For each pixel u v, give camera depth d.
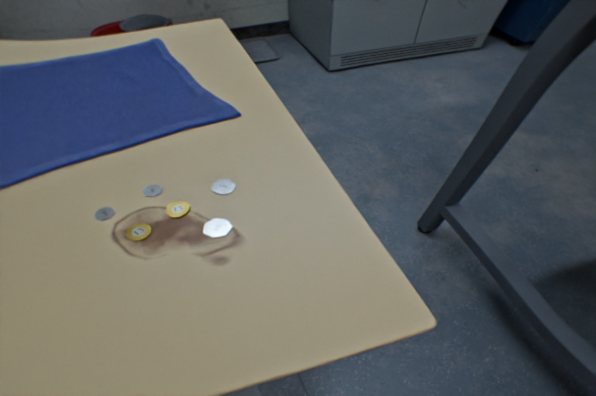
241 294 0.292
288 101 1.625
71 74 0.527
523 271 1.038
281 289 0.294
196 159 0.399
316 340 0.266
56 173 0.390
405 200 1.226
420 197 1.234
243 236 0.329
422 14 1.599
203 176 0.381
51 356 0.261
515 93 0.590
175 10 1.766
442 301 0.985
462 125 1.487
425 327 0.271
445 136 1.442
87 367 0.255
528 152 1.373
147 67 0.530
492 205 1.204
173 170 0.388
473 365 0.869
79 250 0.323
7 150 0.412
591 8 0.464
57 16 1.661
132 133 0.426
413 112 1.551
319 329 0.272
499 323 0.938
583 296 0.981
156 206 0.355
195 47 0.578
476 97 1.621
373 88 1.680
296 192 0.364
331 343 0.264
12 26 1.668
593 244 1.092
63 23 1.686
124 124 0.439
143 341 0.267
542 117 1.519
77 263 0.313
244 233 0.331
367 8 1.486
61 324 0.276
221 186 0.369
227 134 0.427
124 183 0.377
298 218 0.342
